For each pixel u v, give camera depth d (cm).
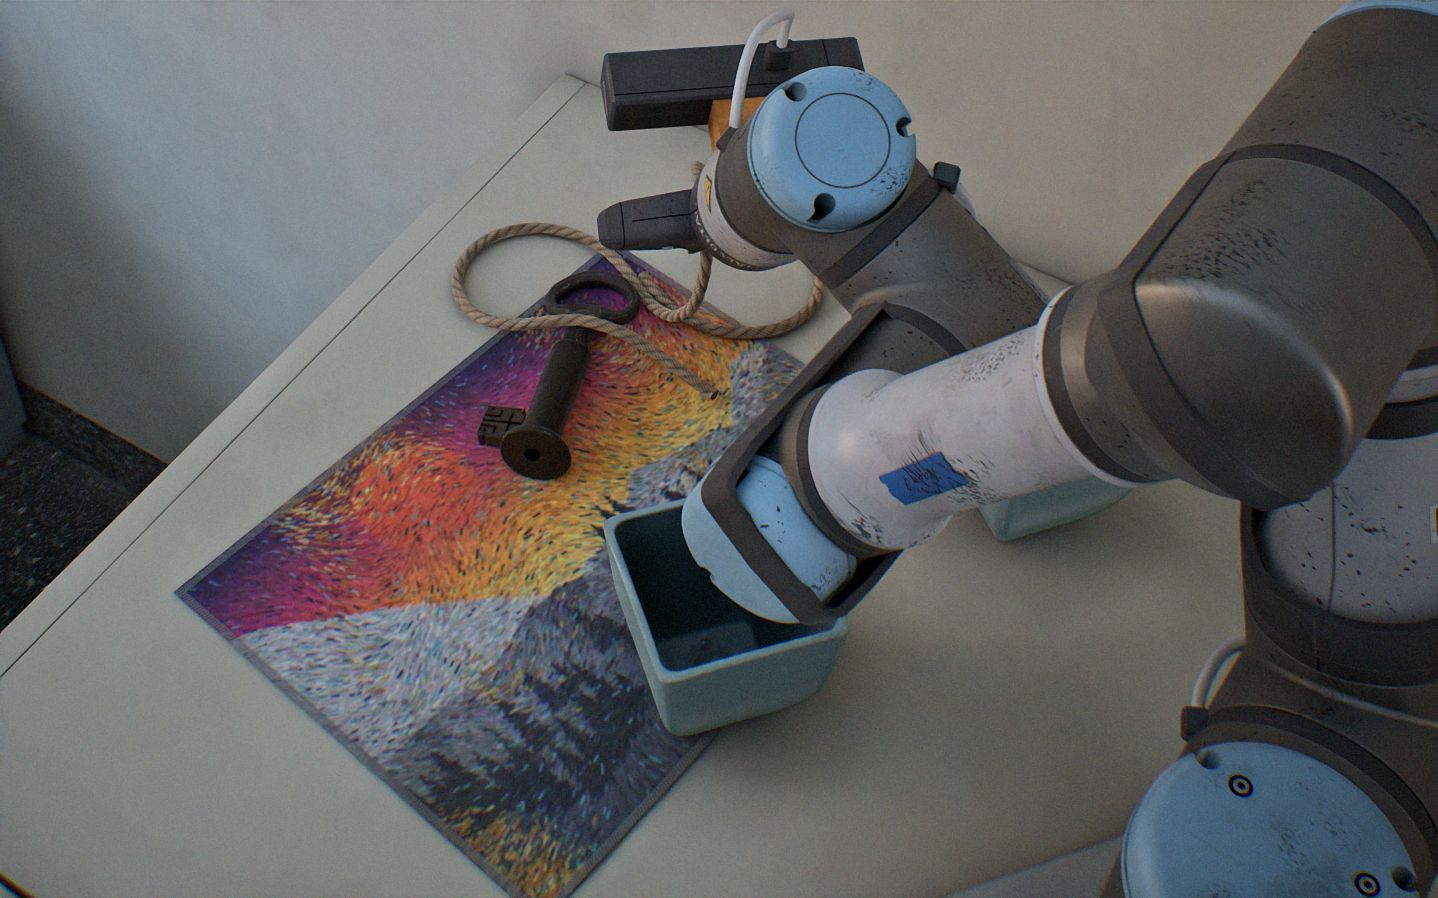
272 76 138.4
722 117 86.1
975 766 83.9
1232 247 47.9
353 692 85.9
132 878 79.3
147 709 85.2
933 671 87.5
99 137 158.1
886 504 61.2
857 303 71.9
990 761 84.1
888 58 104.0
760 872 80.0
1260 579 63.4
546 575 90.8
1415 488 58.9
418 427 97.5
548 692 86.1
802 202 69.1
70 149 162.2
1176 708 86.3
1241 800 59.4
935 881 79.8
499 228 108.0
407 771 83.0
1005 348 56.3
